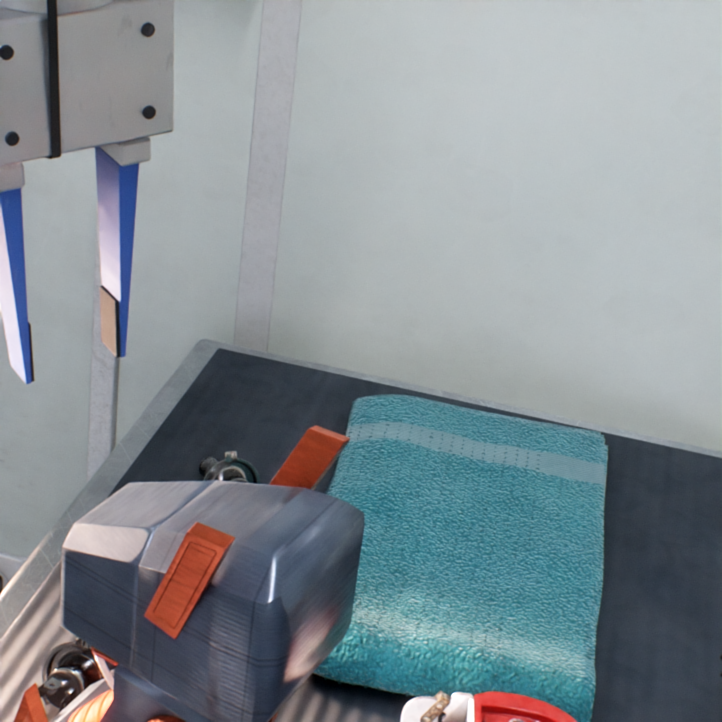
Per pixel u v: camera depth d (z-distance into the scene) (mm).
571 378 1324
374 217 1301
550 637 907
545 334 1311
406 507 1017
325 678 876
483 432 1127
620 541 1058
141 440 1110
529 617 922
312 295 1347
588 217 1256
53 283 1404
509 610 928
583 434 1142
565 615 930
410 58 1232
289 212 1317
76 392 1451
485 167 1258
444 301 1320
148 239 1361
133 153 666
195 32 1265
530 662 869
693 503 1117
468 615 917
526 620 919
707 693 917
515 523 1022
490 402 1231
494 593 943
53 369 1446
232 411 1155
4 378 1464
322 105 1267
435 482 1053
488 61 1218
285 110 1275
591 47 1194
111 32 619
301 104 1271
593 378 1319
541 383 1332
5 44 594
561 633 912
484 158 1255
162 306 1388
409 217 1293
